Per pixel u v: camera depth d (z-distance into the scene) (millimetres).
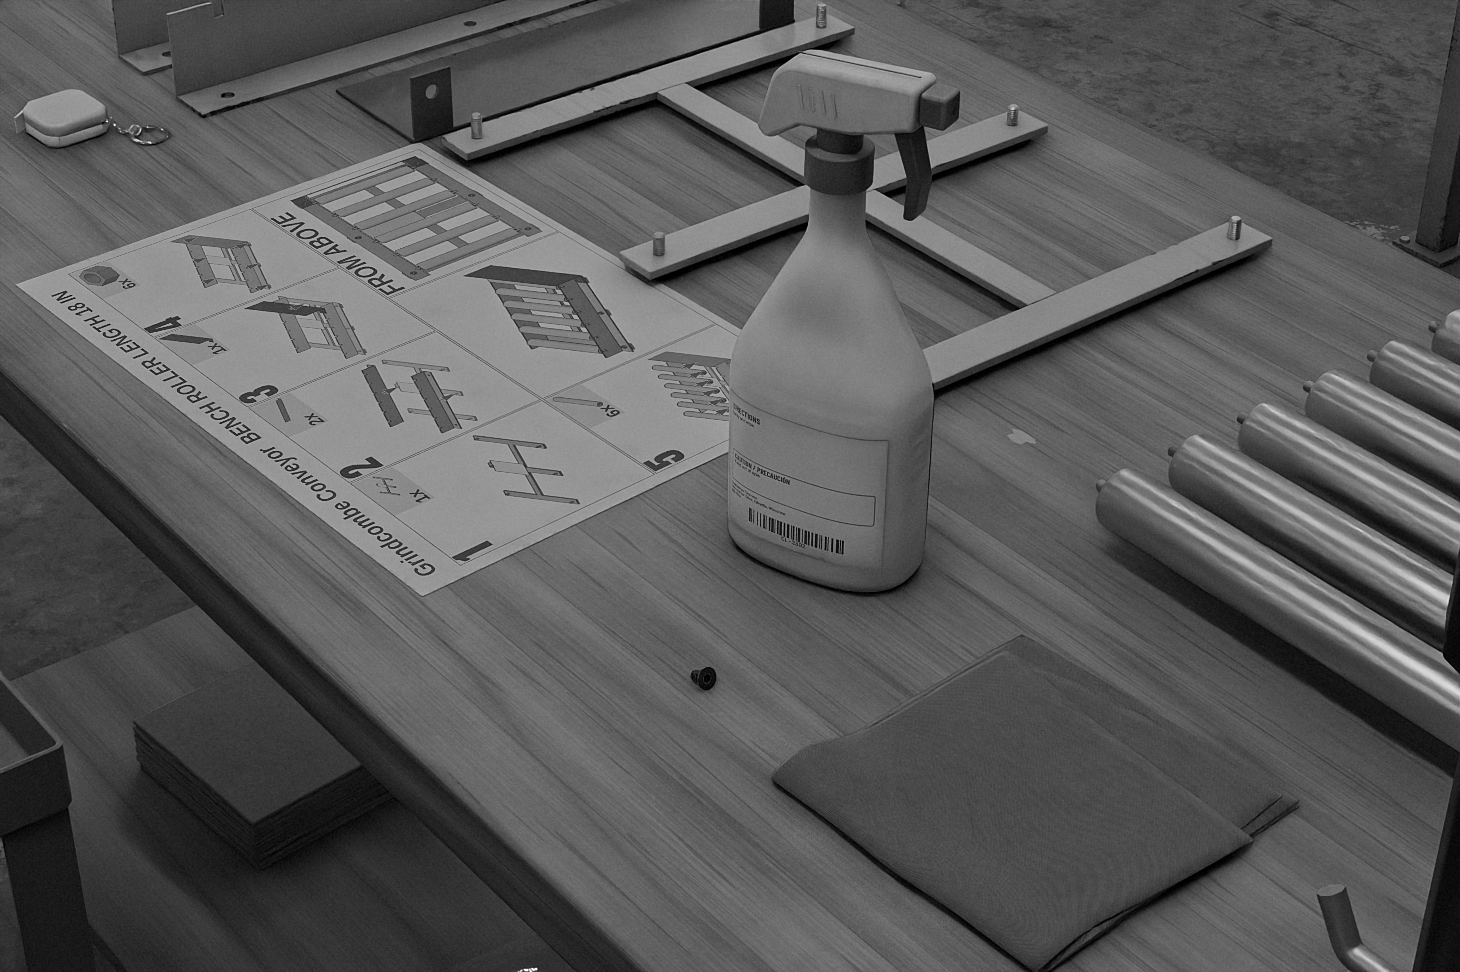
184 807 2152
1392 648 1220
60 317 1547
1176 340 1541
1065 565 1350
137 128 1751
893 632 1300
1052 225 1659
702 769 1211
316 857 2103
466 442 1439
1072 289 1566
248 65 1818
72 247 1620
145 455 1426
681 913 1131
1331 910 529
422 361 1510
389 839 2122
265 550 1353
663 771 1210
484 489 1401
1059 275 1605
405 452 1430
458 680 1264
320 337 1532
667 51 1864
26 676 2294
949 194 1692
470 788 1198
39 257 1609
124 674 2298
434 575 1335
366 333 1536
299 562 1344
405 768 1230
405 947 2019
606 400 1477
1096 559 1355
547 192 1688
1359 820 1187
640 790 1198
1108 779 1198
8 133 1750
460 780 1203
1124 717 1236
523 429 1451
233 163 1717
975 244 1637
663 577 1337
